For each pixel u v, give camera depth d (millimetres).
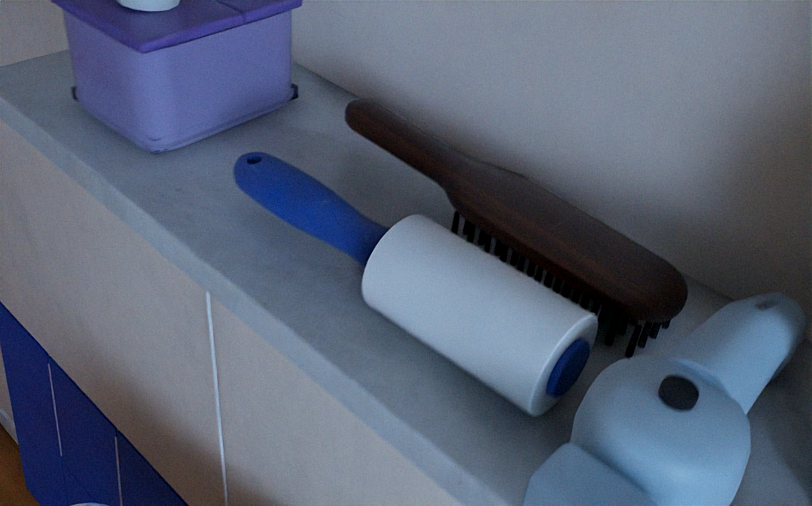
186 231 453
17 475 1991
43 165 1132
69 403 1523
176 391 1123
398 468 779
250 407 967
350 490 870
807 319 421
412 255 374
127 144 519
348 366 381
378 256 381
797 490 346
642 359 321
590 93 459
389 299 380
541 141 497
